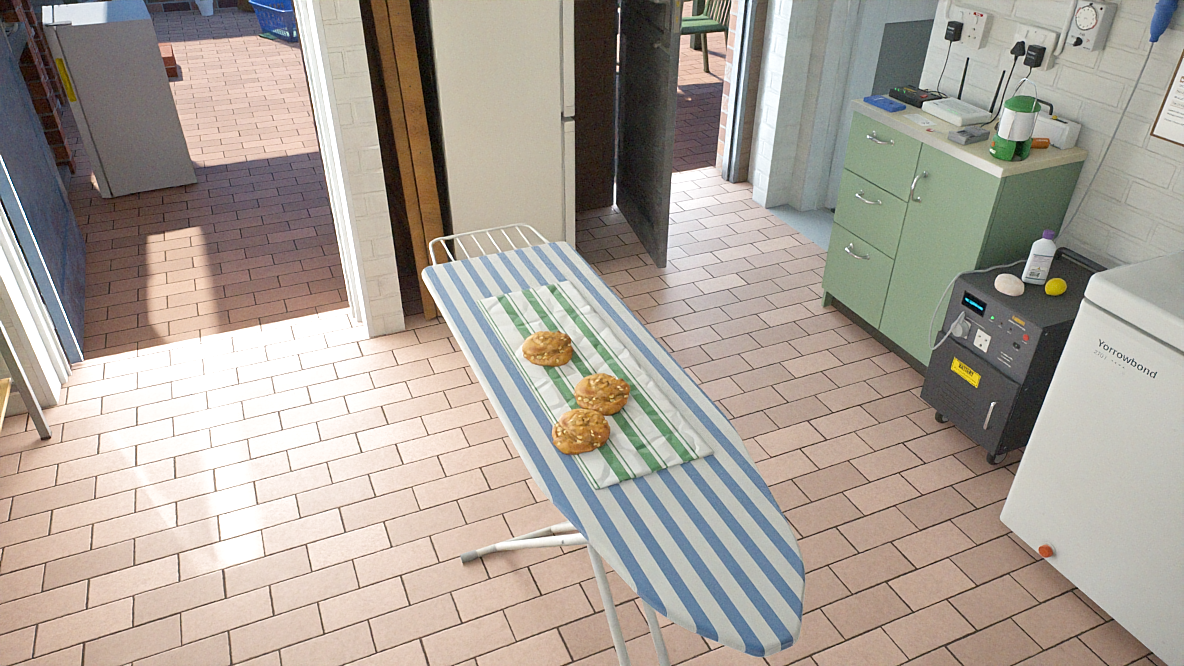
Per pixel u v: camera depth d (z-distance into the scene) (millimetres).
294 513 2527
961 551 2425
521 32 3017
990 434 2609
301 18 2804
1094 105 2602
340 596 2272
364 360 3193
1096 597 2217
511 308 1833
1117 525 2110
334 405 2962
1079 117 2655
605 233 4108
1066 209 2759
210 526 2481
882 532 2482
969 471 2706
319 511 2534
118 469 2683
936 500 2595
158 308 3492
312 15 2680
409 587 2298
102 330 3350
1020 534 2406
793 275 3772
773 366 3182
